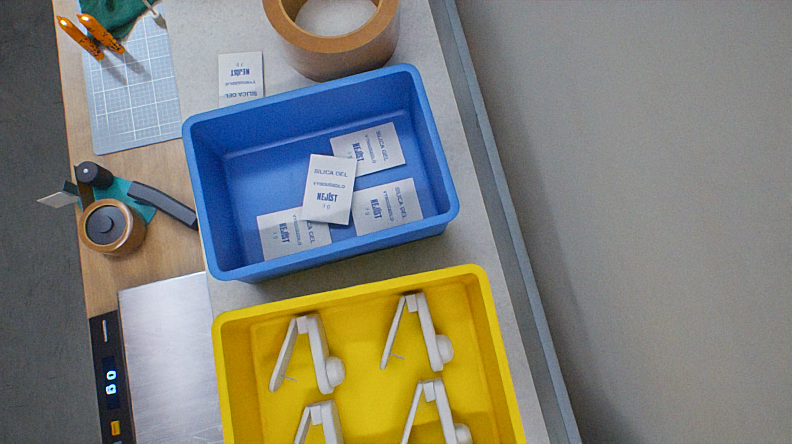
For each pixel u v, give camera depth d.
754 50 0.156
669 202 0.218
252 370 0.348
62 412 1.683
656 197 0.227
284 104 0.335
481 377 0.353
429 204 0.378
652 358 0.265
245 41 0.409
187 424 0.807
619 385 0.315
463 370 0.354
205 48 0.408
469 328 0.360
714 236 0.194
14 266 1.780
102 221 0.878
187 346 0.831
